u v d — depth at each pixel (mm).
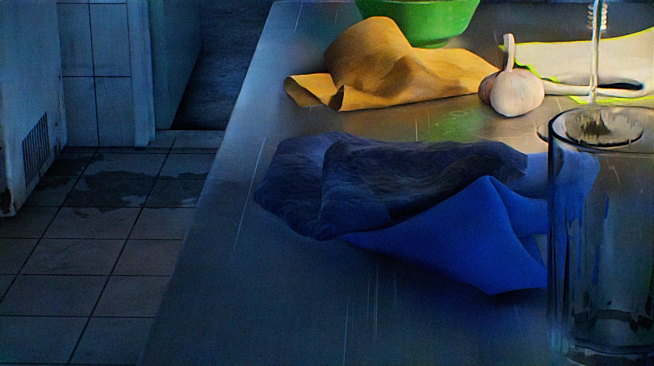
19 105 3081
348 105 1174
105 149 3633
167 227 3101
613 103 1201
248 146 1096
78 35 3547
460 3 1339
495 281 810
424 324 787
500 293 809
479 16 1523
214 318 796
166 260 2921
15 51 3045
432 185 968
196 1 4472
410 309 806
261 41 1424
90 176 3431
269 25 1491
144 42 3604
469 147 1003
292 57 1360
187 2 4213
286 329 782
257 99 1222
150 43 3677
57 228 3101
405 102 1196
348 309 806
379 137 1115
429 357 748
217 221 942
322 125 1147
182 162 3527
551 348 757
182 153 3596
